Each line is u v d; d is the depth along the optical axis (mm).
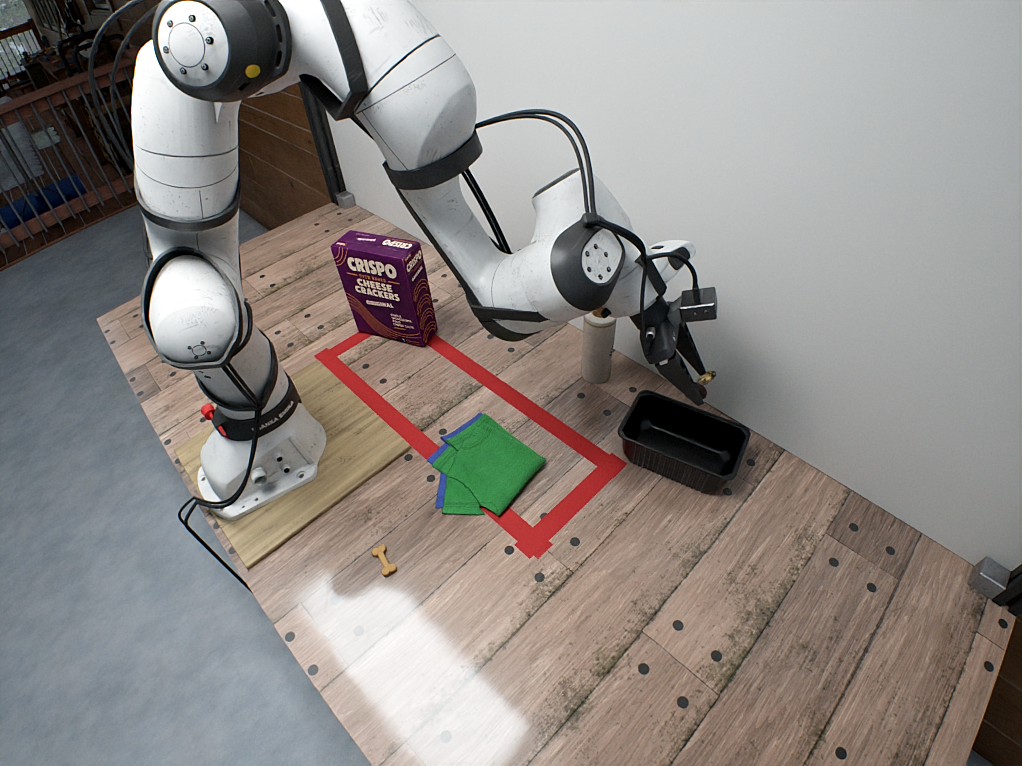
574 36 710
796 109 561
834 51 498
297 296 1207
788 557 729
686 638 661
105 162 4080
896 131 499
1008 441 575
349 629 685
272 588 726
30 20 7292
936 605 662
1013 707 976
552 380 988
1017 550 630
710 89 620
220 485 774
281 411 775
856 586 692
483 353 1046
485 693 626
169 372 1049
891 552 722
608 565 736
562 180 565
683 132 680
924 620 650
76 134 4751
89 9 3722
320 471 854
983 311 527
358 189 1445
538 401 954
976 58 411
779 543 745
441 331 1097
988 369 554
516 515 797
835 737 566
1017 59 388
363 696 626
